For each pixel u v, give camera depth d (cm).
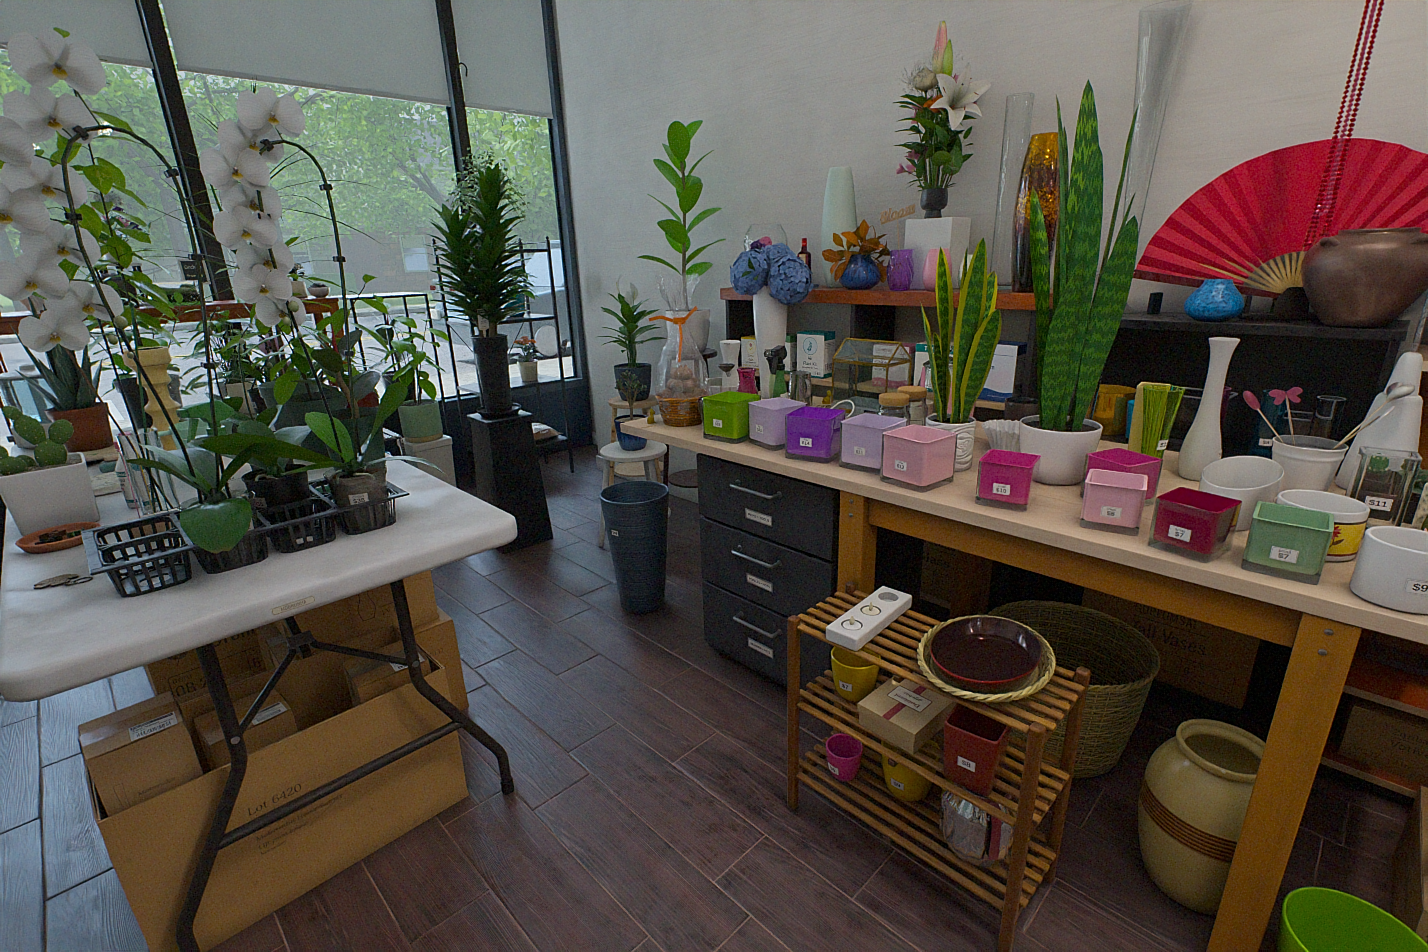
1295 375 168.3
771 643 192.9
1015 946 124.9
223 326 237.1
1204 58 167.2
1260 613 103.8
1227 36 163.2
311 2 310.5
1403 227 146.3
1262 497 117.6
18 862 148.7
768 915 132.0
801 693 150.3
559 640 229.5
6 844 153.5
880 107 229.5
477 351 279.4
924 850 145.4
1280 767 105.2
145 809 116.3
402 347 284.8
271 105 111.0
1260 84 161.2
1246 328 153.3
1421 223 145.2
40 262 95.8
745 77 265.7
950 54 189.4
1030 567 128.4
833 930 128.8
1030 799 110.5
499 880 141.1
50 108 94.9
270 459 129.8
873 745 133.9
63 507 136.9
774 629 190.5
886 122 229.3
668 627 235.6
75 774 174.4
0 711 200.4
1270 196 155.2
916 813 155.0
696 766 171.1
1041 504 133.7
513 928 130.9
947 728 121.1
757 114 266.0
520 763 173.8
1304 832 147.1
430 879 141.8
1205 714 182.5
